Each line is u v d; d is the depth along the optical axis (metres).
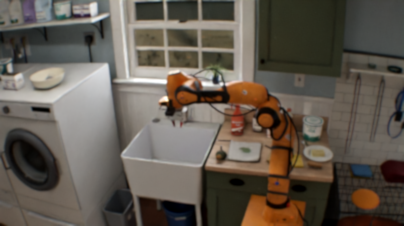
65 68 2.584
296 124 2.575
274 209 1.838
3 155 2.369
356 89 2.348
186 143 2.772
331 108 2.467
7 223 2.823
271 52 2.076
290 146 1.634
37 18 2.495
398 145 2.440
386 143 2.462
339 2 1.816
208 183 2.271
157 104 2.828
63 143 2.145
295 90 2.480
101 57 2.759
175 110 1.742
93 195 2.568
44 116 2.052
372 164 2.575
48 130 2.105
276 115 1.568
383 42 2.137
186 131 2.729
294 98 2.491
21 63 3.006
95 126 2.537
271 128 1.594
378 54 2.179
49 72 2.323
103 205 2.734
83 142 2.388
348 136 2.527
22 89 2.227
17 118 2.141
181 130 2.737
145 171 2.370
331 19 1.883
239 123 2.464
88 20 2.325
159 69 2.732
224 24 2.438
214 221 2.416
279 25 1.986
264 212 1.913
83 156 2.399
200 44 2.558
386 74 2.082
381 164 2.460
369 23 2.109
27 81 2.374
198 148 2.763
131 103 2.887
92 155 2.524
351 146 2.557
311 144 2.354
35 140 2.136
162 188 2.412
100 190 2.674
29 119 2.111
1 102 2.113
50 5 2.484
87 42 2.685
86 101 2.382
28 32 2.828
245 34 2.371
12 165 2.324
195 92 1.610
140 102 2.860
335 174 2.522
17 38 2.884
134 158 2.340
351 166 2.498
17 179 2.448
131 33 2.647
